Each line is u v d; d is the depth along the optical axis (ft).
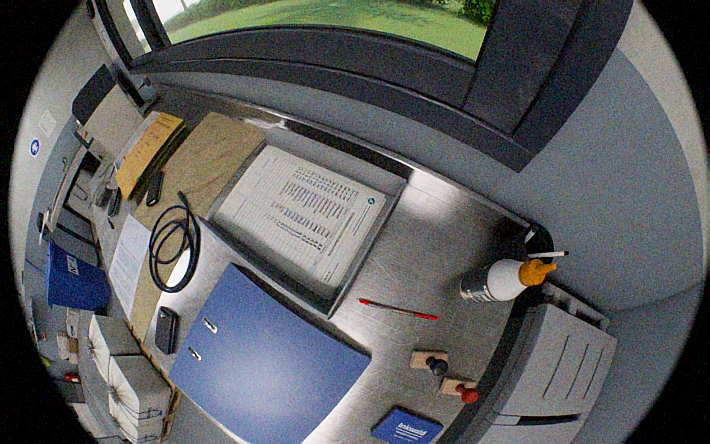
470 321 1.057
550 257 0.881
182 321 1.019
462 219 1.310
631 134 0.291
